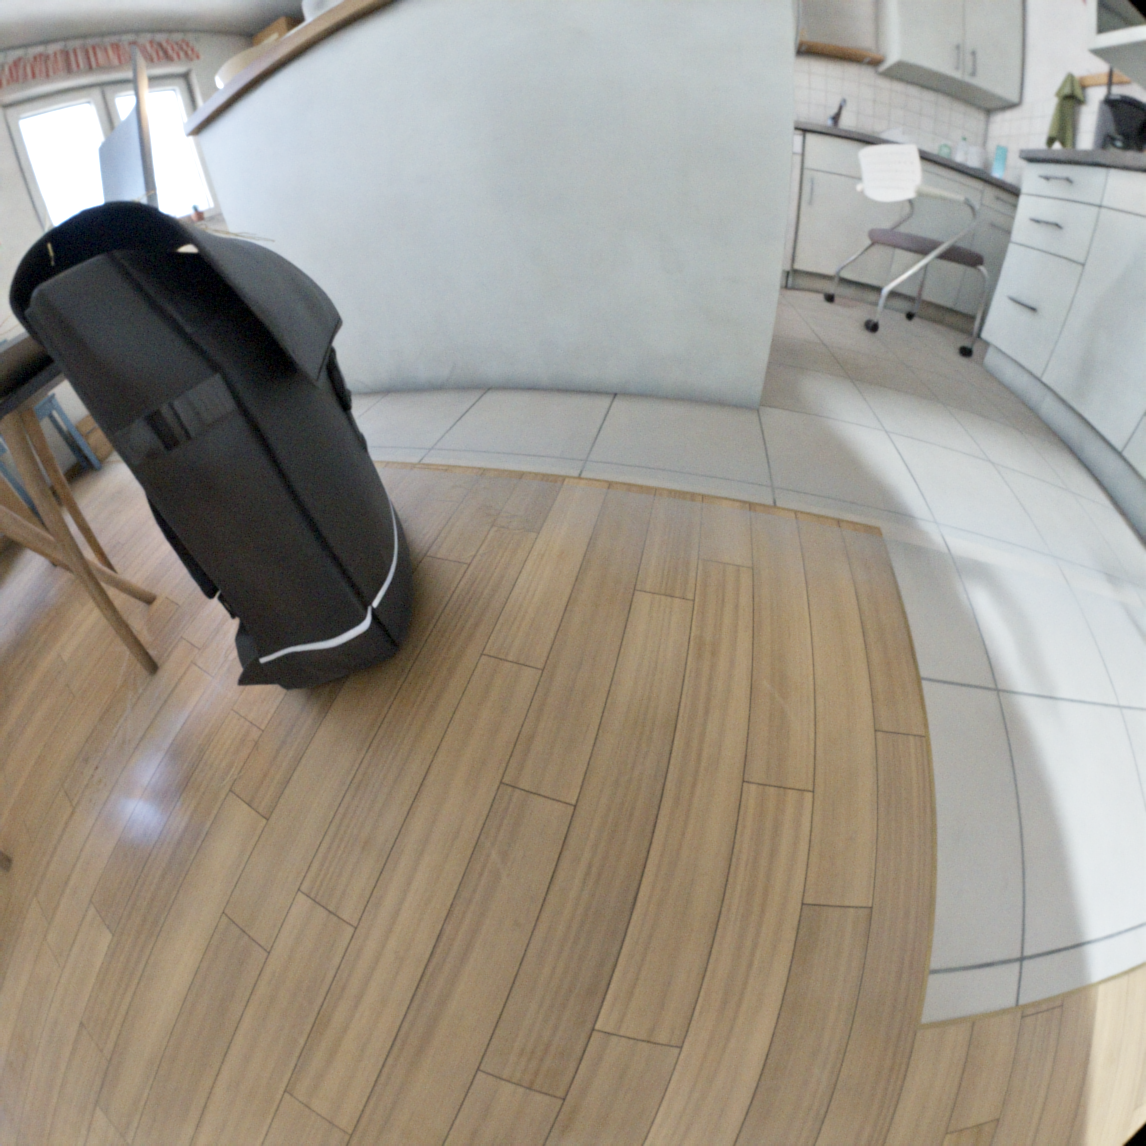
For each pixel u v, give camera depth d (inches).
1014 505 18.36
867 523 18.98
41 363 10.00
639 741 13.46
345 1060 6.37
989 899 6.33
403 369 35.98
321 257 28.04
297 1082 5.47
